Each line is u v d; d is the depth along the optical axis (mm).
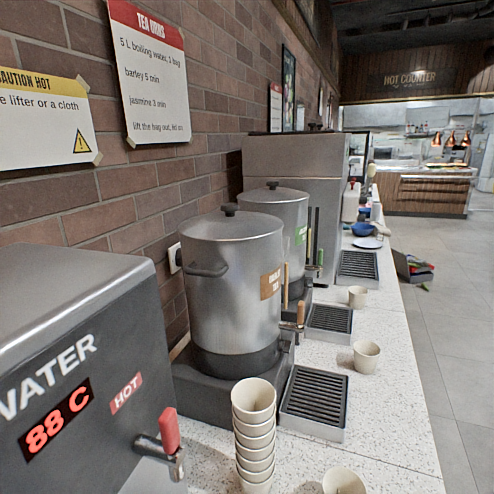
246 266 602
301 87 2650
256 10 1486
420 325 2588
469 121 10408
